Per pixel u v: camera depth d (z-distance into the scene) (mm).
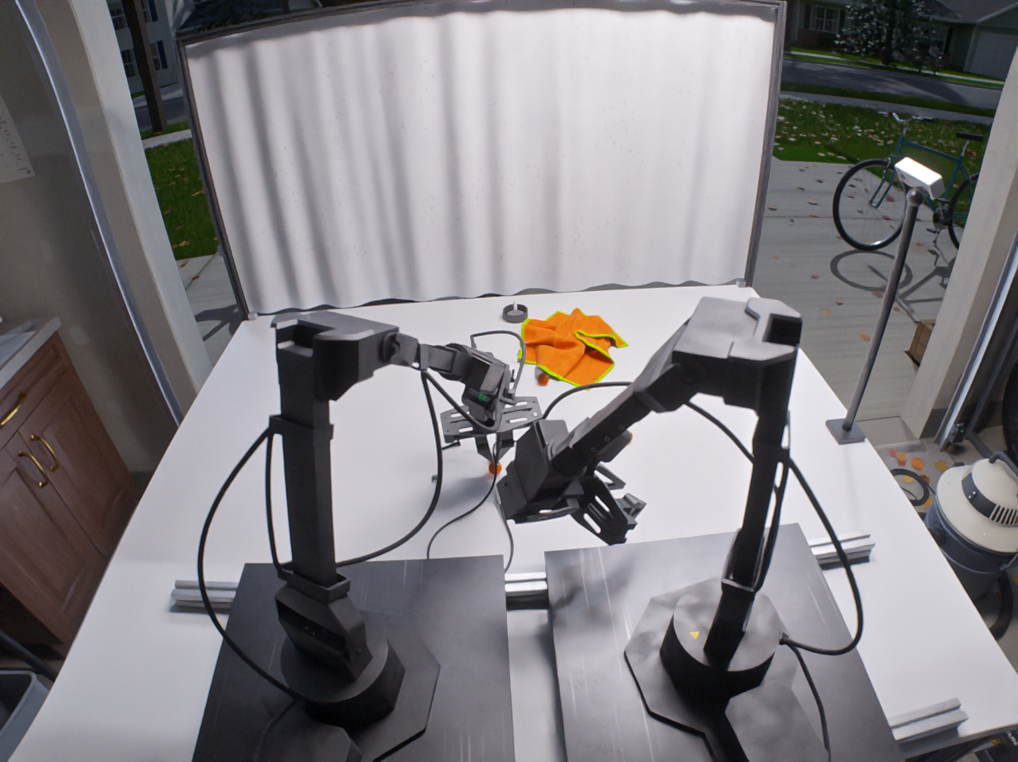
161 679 648
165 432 1844
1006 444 2008
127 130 1332
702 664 561
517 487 606
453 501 921
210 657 684
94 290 1505
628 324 1343
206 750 545
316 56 1109
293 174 1270
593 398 1124
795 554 758
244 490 945
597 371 1191
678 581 739
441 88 1184
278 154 1229
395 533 869
